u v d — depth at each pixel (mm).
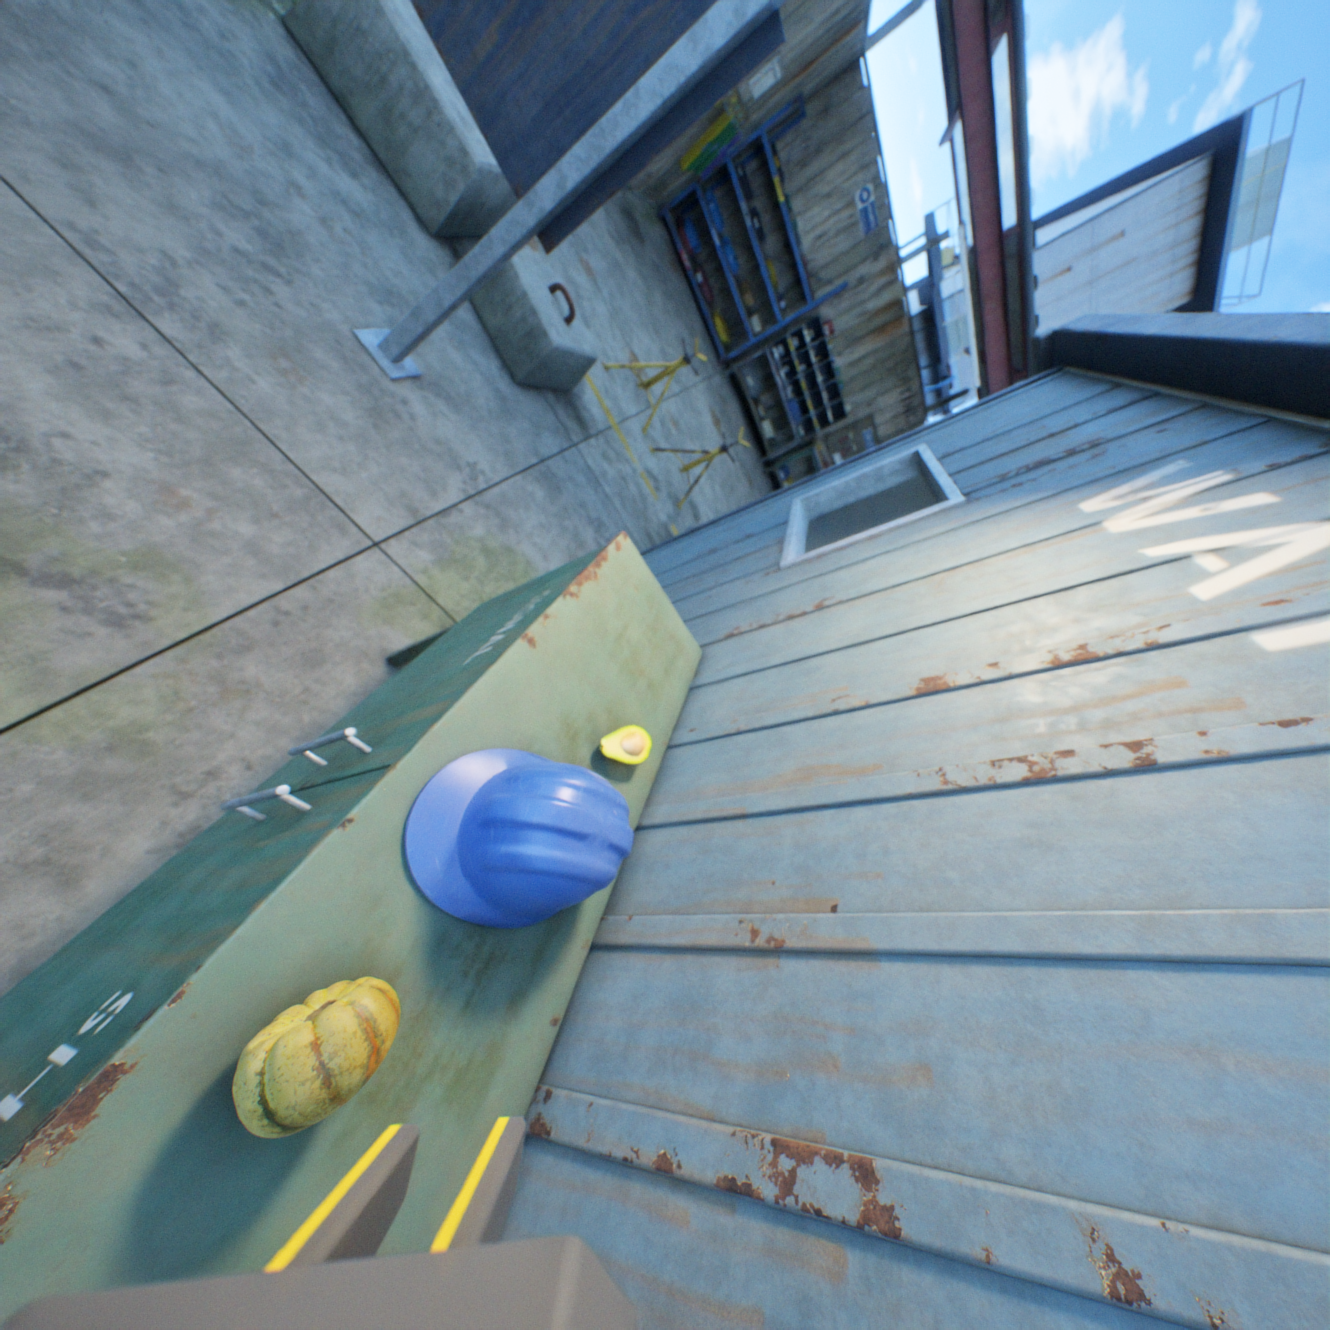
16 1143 276
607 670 817
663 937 599
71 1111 267
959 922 458
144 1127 287
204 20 1327
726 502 4752
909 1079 391
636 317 3738
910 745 665
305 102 1552
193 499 1062
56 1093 299
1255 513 707
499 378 2095
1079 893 437
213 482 1102
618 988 579
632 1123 453
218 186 1260
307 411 1329
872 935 486
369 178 1713
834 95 4538
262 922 355
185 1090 305
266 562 1158
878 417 6404
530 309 2021
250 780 1038
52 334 930
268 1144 331
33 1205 251
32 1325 68
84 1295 72
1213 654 561
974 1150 344
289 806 561
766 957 525
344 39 1563
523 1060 514
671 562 2090
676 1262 370
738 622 1260
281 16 1529
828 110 4609
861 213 5065
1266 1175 283
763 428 6394
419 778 485
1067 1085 348
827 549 1341
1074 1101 341
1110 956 389
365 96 1651
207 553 1062
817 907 543
